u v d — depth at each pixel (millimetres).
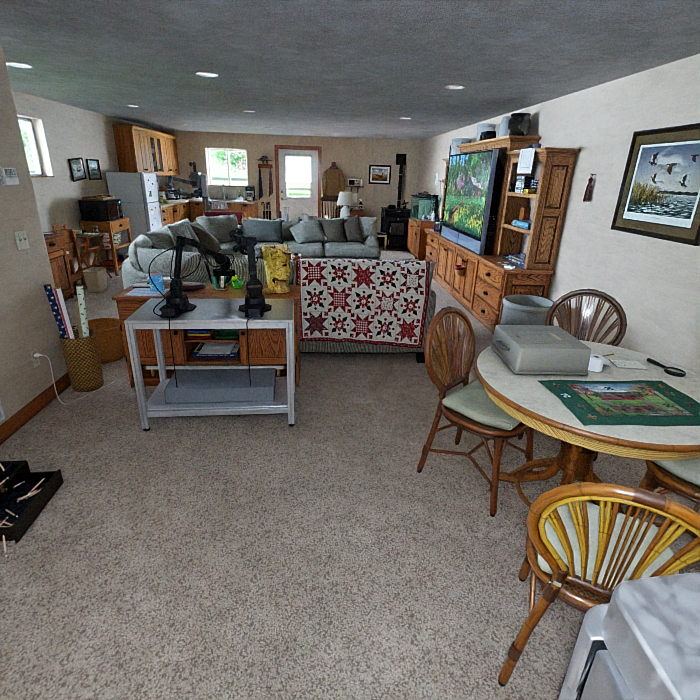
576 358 1948
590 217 3821
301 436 2787
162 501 2205
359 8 2179
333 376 3625
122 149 7519
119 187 7198
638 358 2199
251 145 9889
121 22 2517
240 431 2818
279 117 6703
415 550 1968
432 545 1998
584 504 1087
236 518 2114
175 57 3273
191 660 1497
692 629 631
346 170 10226
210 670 1469
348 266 3626
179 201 9127
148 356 3227
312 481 2385
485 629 1634
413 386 3501
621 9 2078
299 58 3179
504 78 3587
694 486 1756
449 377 2381
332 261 3641
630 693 634
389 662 1512
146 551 1915
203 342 3528
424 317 3739
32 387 2905
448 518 2159
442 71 3422
